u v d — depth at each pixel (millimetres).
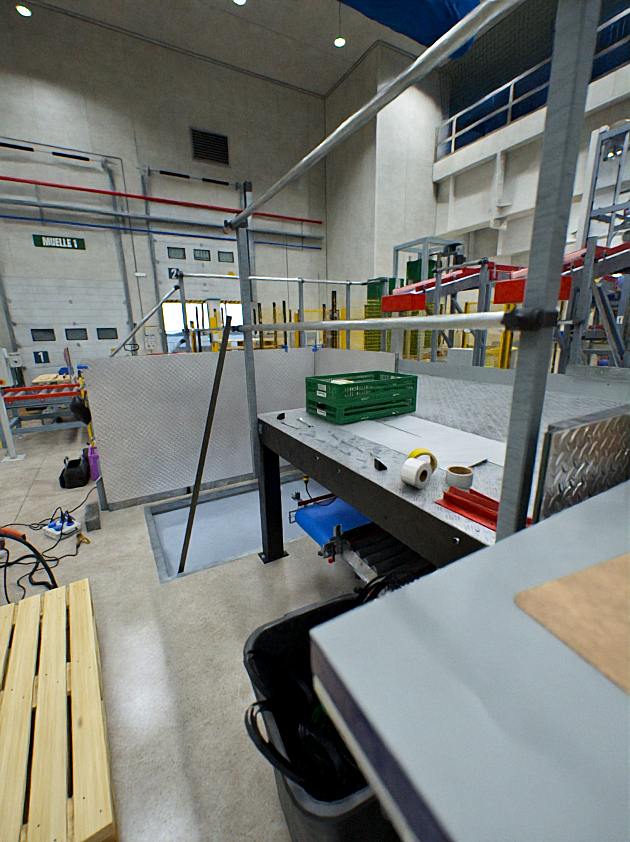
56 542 2828
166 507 3418
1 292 9787
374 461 1433
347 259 13136
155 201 11020
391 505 1246
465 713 339
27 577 2429
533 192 9916
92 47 9660
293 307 14034
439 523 1061
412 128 11566
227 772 1337
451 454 1524
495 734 321
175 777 1325
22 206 9639
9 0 8758
